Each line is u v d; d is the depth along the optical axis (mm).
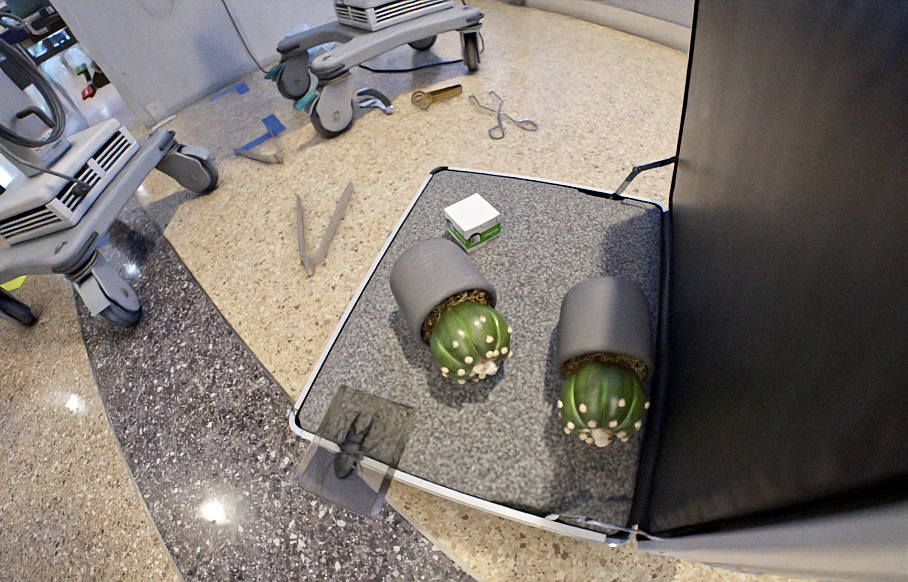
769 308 111
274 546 410
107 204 586
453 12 865
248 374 556
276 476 462
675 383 269
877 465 52
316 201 770
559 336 330
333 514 429
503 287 427
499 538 394
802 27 85
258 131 1036
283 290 642
